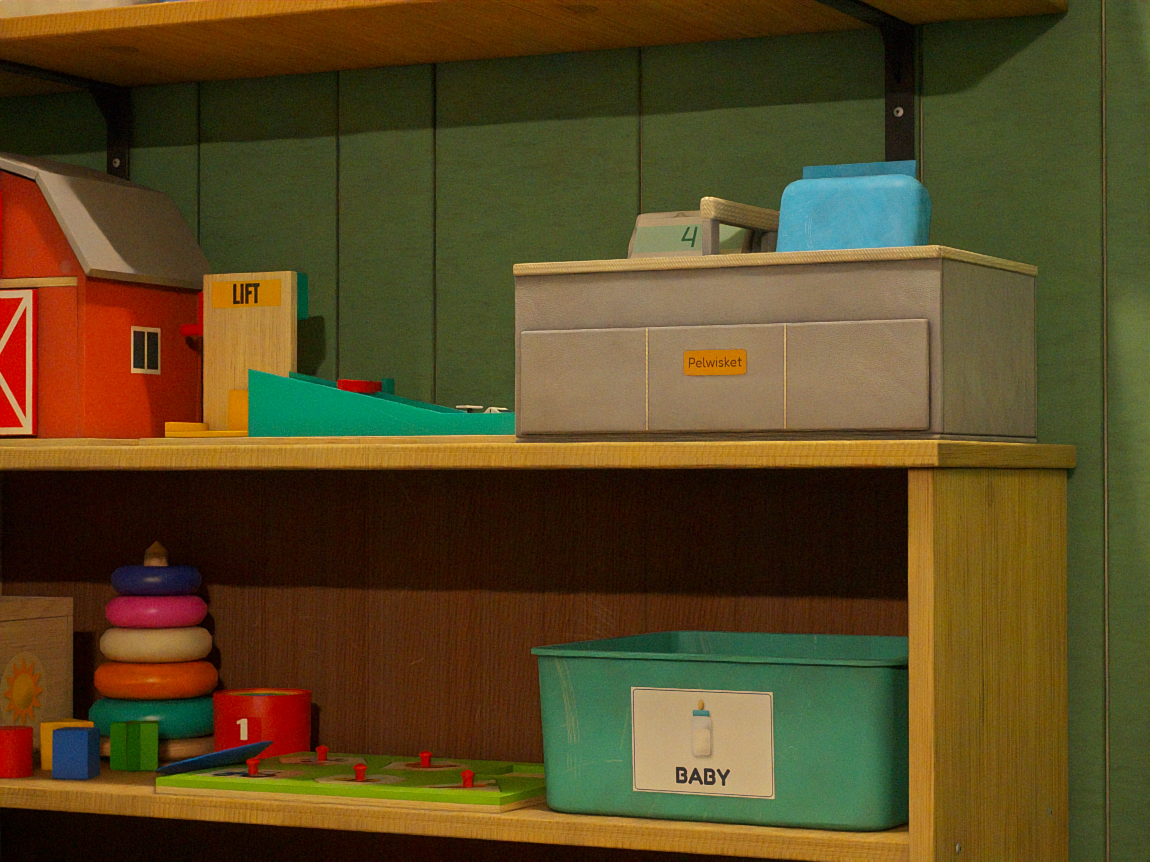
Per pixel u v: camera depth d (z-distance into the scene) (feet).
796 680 6.066
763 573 7.141
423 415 6.914
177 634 7.581
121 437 7.384
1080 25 6.857
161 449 6.691
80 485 8.140
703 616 7.216
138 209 7.628
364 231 7.794
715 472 7.208
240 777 6.780
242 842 7.858
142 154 8.148
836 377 6.136
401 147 7.744
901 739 6.076
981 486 6.150
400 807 6.474
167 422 7.311
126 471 8.066
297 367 7.888
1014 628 6.371
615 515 7.338
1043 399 6.883
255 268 7.959
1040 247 6.893
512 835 6.299
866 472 7.017
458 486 7.558
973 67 6.982
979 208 6.968
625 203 7.422
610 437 6.439
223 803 6.660
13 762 7.120
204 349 7.489
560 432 6.479
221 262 8.013
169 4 7.034
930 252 6.043
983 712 6.146
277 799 6.622
